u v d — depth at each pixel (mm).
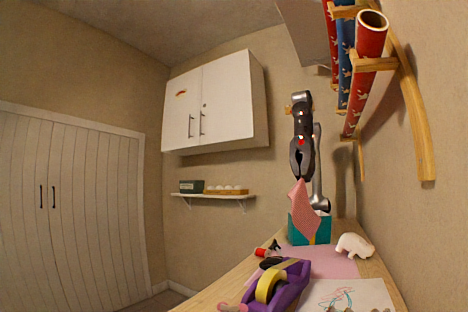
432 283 101
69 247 840
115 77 1267
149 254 1462
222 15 1159
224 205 1343
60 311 593
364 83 286
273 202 1165
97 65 1100
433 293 89
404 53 169
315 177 764
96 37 1037
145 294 1296
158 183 1666
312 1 506
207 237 1392
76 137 983
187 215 1513
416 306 115
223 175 1371
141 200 1461
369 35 165
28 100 641
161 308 1193
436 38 78
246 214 1250
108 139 1218
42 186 742
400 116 255
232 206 1310
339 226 711
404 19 125
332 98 1025
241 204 1276
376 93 378
